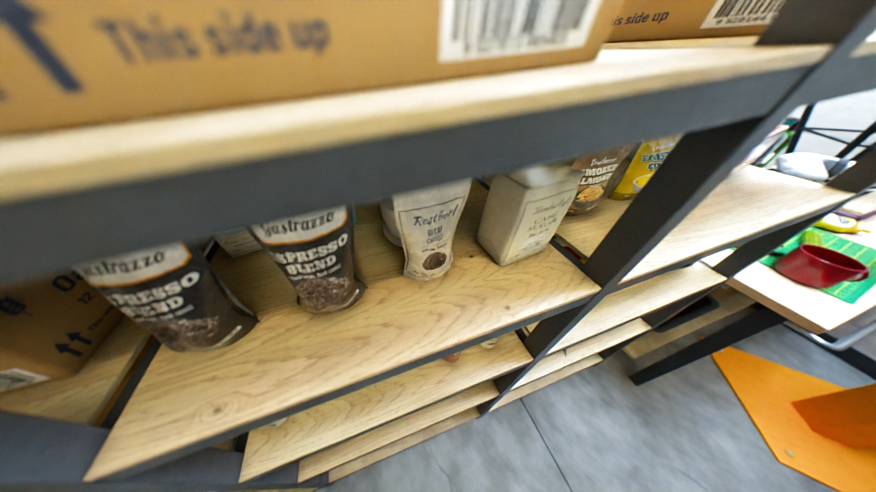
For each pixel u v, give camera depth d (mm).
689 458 883
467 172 125
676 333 1122
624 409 1011
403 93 123
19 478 183
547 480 866
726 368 1093
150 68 103
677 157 233
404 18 121
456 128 106
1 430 179
